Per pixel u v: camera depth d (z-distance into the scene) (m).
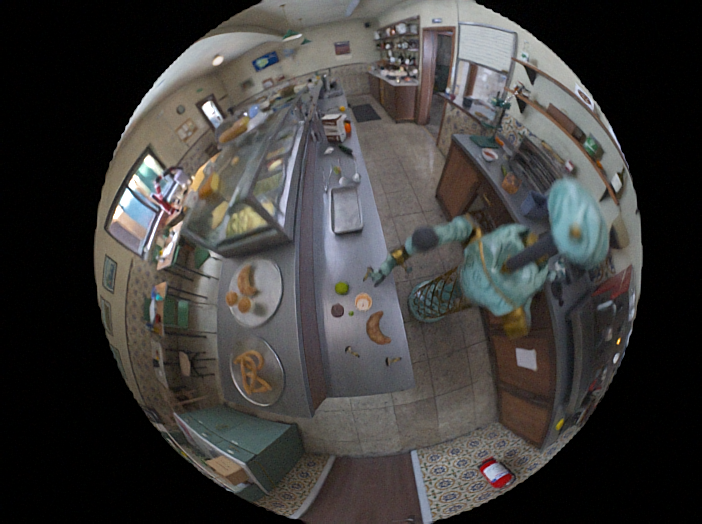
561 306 0.504
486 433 0.731
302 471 0.569
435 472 0.484
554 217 0.149
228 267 0.598
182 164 1.812
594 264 0.097
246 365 0.411
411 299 1.322
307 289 0.630
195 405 0.972
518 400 0.645
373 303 0.661
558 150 0.542
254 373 0.387
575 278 0.498
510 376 0.815
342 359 0.581
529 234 0.373
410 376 0.529
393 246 1.738
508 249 0.392
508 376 0.839
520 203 0.788
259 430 0.783
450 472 0.425
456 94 1.401
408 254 0.595
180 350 1.283
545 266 0.347
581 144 0.286
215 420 0.651
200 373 1.245
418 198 1.968
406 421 1.033
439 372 1.199
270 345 0.457
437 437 0.904
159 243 1.209
